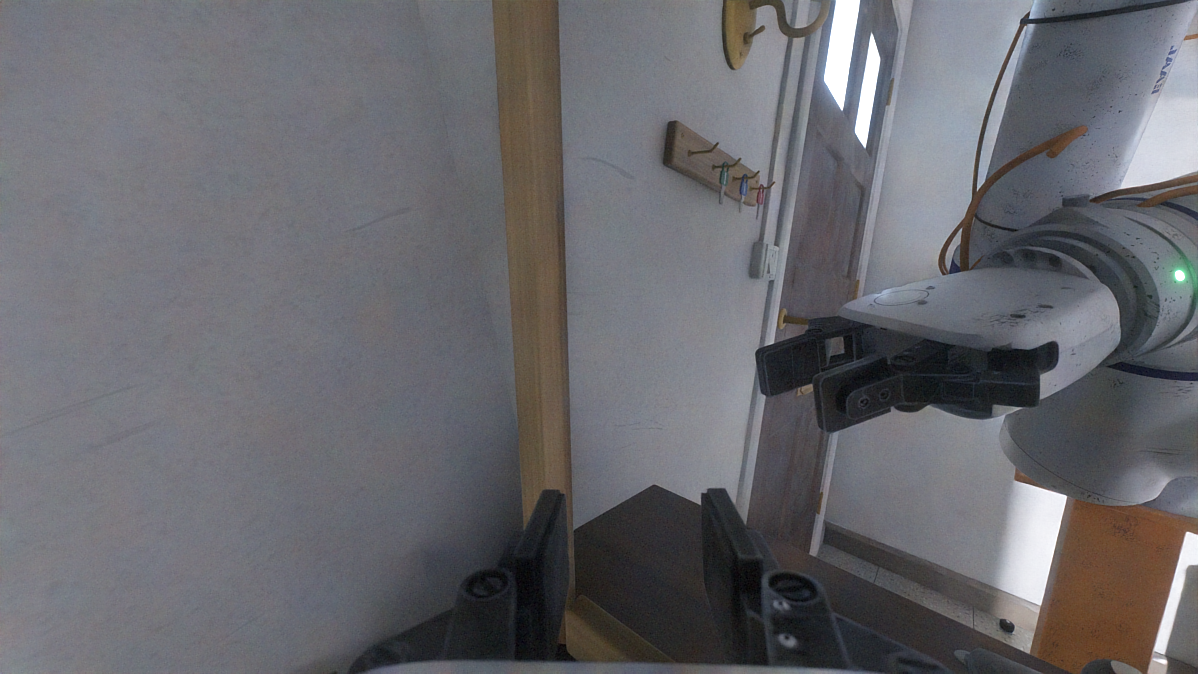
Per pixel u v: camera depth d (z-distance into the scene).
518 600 0.097
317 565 0.317
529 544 0.105
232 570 0.277
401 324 0.337
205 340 0.250
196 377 0.250
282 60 0.257
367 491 0.337
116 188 0.216
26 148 0.194
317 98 0.274
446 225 0.353
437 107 0.333
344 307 0.304
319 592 0.321
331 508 0.318
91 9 0.202
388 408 0.339
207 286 0.247
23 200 0.195
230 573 0.277
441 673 0.063
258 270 0.264
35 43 0.192
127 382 0.229
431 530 0.386
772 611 0.083
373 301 0.318
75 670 0.230
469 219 0.366
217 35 0.235
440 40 0.309
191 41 0.228
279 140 0.262
